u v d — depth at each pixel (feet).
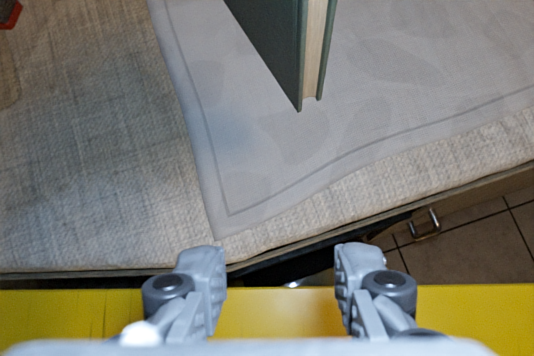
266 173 0.983
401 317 0.299
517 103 1.001
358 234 1.947
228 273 1.925
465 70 1.027
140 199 0.985
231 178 0.983
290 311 0.980
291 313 0.979
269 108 1.024
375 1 1.085
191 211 0.972
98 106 1.048
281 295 0.989
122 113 1.040
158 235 0.961
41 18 1.118
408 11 1.074
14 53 1.095
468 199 2.298
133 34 1.095
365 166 0.978
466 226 3.915
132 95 1.052
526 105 0.998
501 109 0.998
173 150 1.011
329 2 0.678
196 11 1.098
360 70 1.039
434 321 0.962
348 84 1.031
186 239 0.957
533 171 1.949
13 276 1.031
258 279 3.341
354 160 0.982
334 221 0.966
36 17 1.120
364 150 0.987
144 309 0.340
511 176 1.807
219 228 0.956
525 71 1.020
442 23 1.062
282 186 0.974
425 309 0.969
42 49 1.094
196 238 0.957
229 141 1.006
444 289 0.978
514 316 0.958
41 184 1.005
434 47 1.046
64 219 0.980
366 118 1.007
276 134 1.006
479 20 1.060
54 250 0.964
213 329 0.377
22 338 0.989
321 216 0.961
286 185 0.974
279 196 0.968
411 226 2.485
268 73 1.047
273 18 0.795
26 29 1.112
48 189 1.001
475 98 1.008
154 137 1.021
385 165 0.980
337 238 1.945
